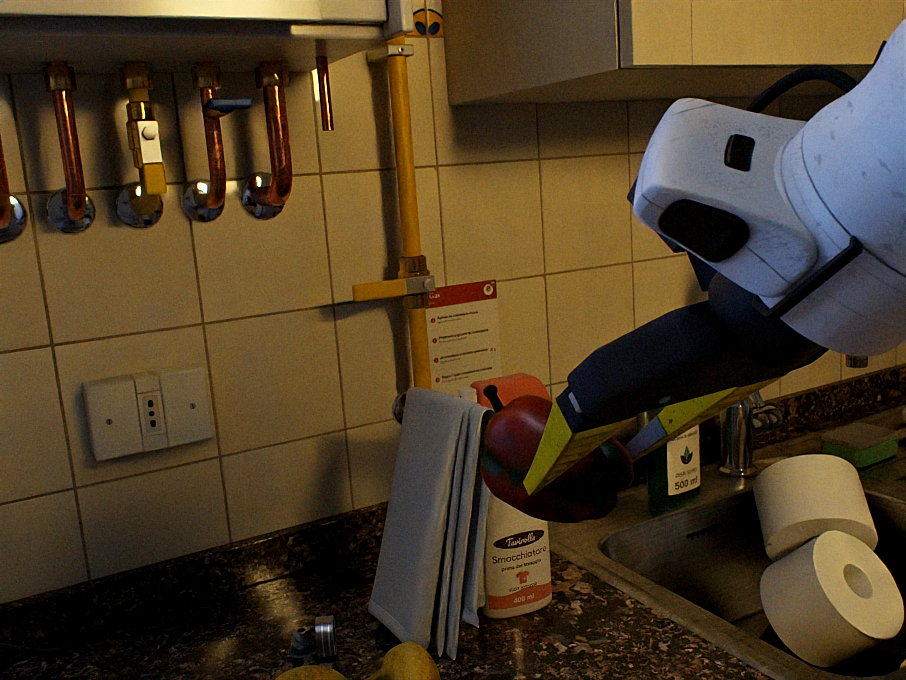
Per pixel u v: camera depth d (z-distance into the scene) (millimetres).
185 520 949
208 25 689
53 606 874
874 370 1513
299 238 971
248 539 979
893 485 1123
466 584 794
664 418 507
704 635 803
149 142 786
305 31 728
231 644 853
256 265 951
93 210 858
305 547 1002
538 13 860
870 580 1011
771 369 424
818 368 1439
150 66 824
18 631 861
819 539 1015
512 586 857
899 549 1080
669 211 326
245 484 977
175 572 931
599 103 1151
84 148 852
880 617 979
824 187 304
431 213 1049
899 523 1077
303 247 975
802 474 1066
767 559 1176
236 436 965
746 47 820
